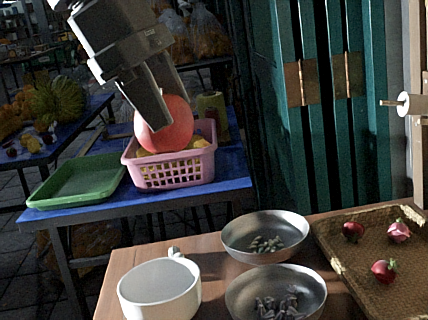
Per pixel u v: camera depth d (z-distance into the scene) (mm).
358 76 1215
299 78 1203
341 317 632
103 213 1149
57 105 1982
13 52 6955
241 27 1926
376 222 838
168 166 1165
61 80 2101
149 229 1894
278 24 1159
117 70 399
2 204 3487
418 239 778
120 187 1261
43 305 2147
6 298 2249
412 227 809
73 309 1330
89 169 1443
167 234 2625
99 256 1296
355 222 788
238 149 1414
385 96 1184
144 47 407
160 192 1183
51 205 1169
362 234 795
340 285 698
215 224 2652
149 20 455
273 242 808
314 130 1250
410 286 667
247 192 1143
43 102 1968
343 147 1271
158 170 1161
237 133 1577
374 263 686
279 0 1142
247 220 866
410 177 1231
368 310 593
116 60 399
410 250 751
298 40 1213
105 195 1149
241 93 2454
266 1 1304
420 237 781
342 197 1316
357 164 1290
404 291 659
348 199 1320
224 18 5324
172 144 455
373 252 762
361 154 1282
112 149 1626
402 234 759
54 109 1949
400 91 1183
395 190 1266
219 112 1518
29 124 2255
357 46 1193
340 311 644
